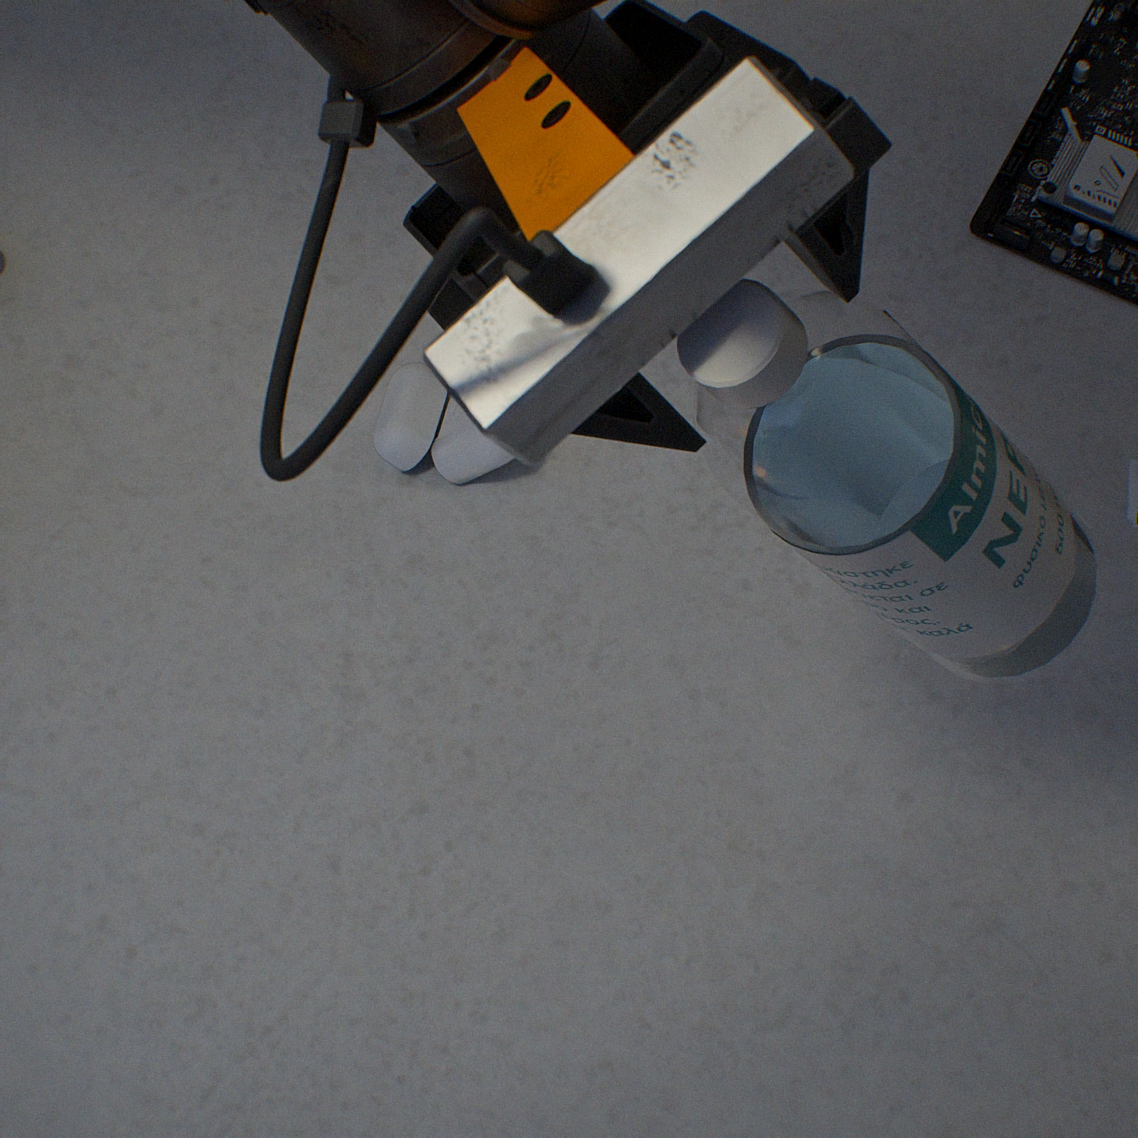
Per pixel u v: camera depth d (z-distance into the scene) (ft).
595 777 3.401
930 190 3.874
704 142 1.796
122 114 3.912
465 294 2.302
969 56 4.002
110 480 3.602
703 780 3.402
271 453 1.963
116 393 3.670
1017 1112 3.191
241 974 3.259
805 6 4.043
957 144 3.917
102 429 3.641
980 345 3.741
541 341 1.807
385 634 3.495
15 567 3.532
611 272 1.799
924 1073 3.214
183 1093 3.181
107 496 3.589
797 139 1.771
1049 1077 3.214
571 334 1.800
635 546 3.569
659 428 2.341
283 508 3.586
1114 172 3.824
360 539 3.565
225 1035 3.219
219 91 3.936
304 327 3.730
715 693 3.464
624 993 3.258
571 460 3.632
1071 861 3.356
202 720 3.428
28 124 3.900
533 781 3.397
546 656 3.485
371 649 3.484
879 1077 3.211
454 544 3.564
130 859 3.330
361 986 3.255
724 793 3.394
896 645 3.504
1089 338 3.752
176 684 3.453
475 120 2.083
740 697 3.461
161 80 3.945
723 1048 3.226
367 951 3.278
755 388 2.271
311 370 3.695
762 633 3.508
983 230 3.823
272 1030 3.224
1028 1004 3.261
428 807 3.375
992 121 3.941
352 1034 3.224
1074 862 3.356
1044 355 3.735
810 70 3.980
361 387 1.789
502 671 3.473
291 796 3.379
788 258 3.807
